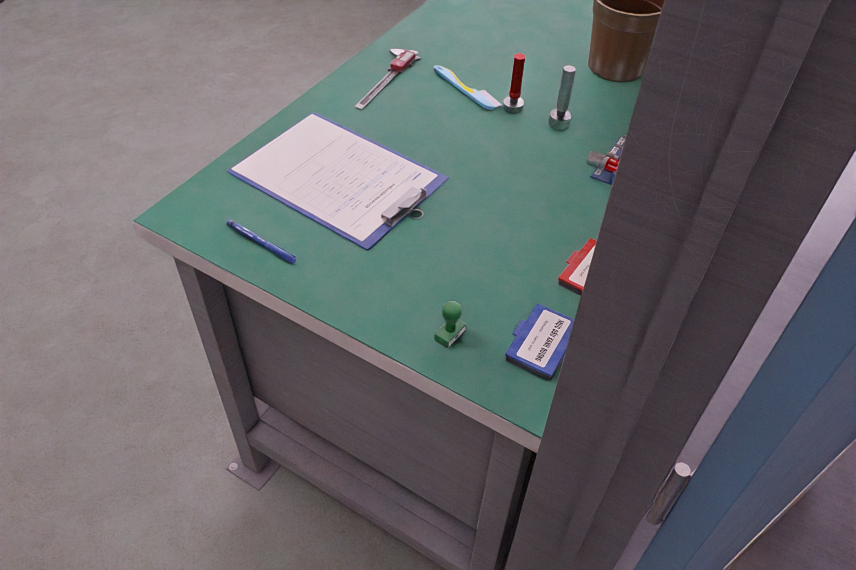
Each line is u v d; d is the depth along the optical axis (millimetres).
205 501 1765
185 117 2800
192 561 1668
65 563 1658
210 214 1205
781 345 493
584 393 647
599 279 547
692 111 421
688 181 452
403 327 1057
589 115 1423
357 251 1157
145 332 2103
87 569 1651
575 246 1179
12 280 2222
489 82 1491
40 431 1880
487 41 1599
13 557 1665
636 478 687
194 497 1771
